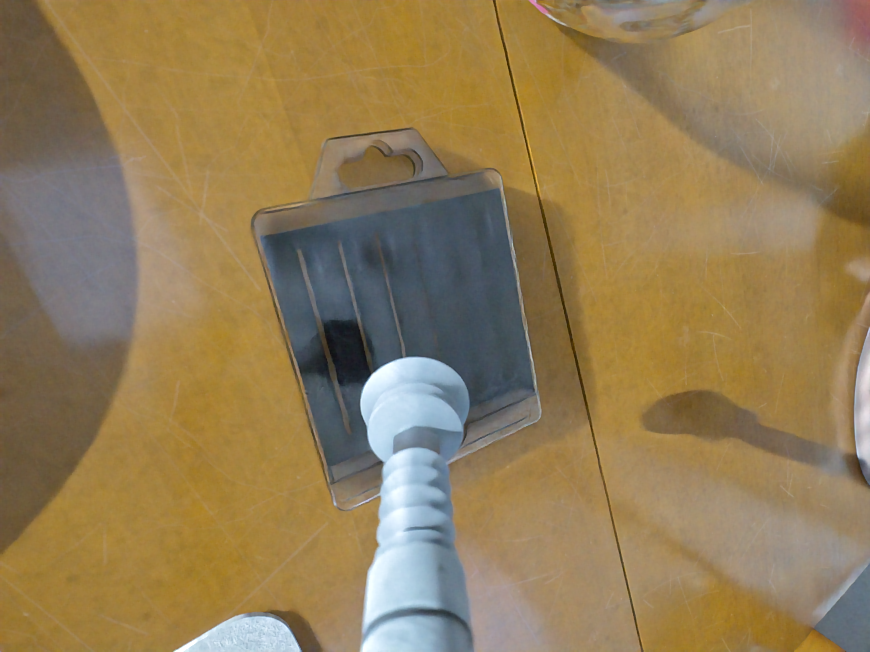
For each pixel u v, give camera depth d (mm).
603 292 235
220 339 157
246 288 159
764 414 316
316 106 162
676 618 297
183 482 157
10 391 134
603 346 239
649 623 284
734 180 272
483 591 222
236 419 163
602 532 255
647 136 236
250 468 167
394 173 178
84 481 144
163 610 159
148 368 149
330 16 161
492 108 194
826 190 318
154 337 148
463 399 127
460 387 126
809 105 297
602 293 235
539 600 240
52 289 135
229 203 154
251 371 163
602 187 226
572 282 225
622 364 247
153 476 153
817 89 299
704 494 295
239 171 154
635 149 233
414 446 103
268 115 156
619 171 230
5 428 134
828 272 332
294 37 157
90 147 136
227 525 165
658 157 241
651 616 285
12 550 138
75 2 130
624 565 267
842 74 310
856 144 329
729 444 301
